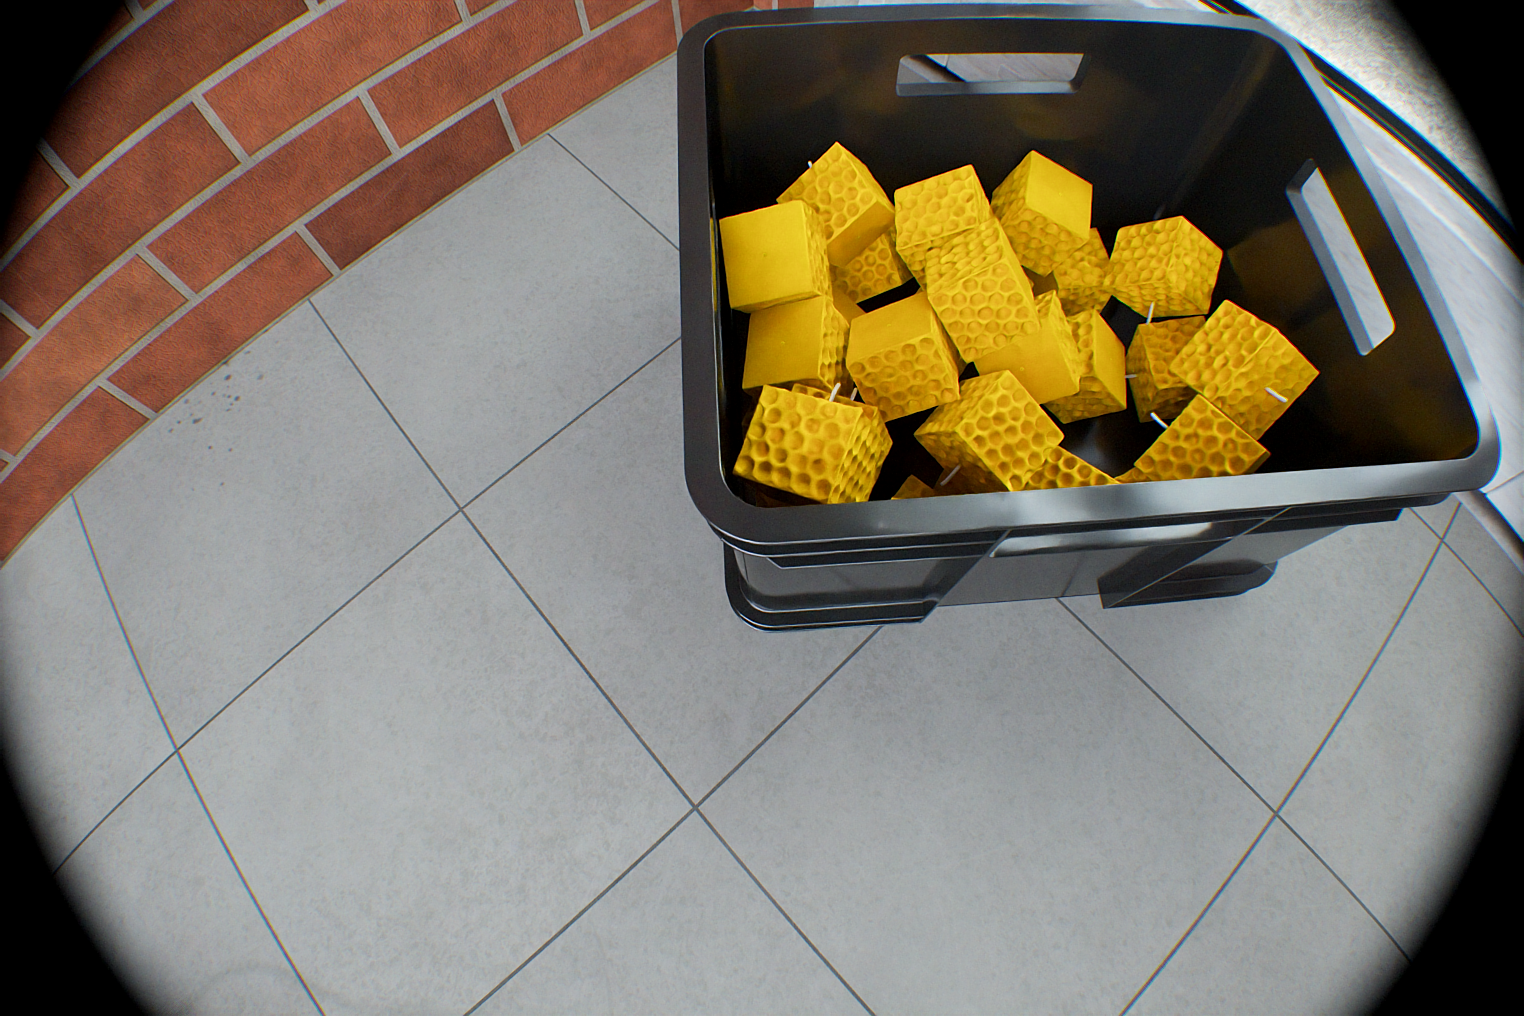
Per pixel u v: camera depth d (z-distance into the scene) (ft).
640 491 1.855
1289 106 1.375
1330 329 1.353
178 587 1.795
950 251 1.536
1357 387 1.293
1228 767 1.551
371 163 1.980
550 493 1.861
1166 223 1.640
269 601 1.775
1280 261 1.483
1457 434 1.054
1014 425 1.413
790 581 1.367
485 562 1.796
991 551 1.115
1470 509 1.757
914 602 1.608
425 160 2.105
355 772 1.610
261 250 1.910
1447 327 1.076
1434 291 1.105
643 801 1.575
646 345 2.023
